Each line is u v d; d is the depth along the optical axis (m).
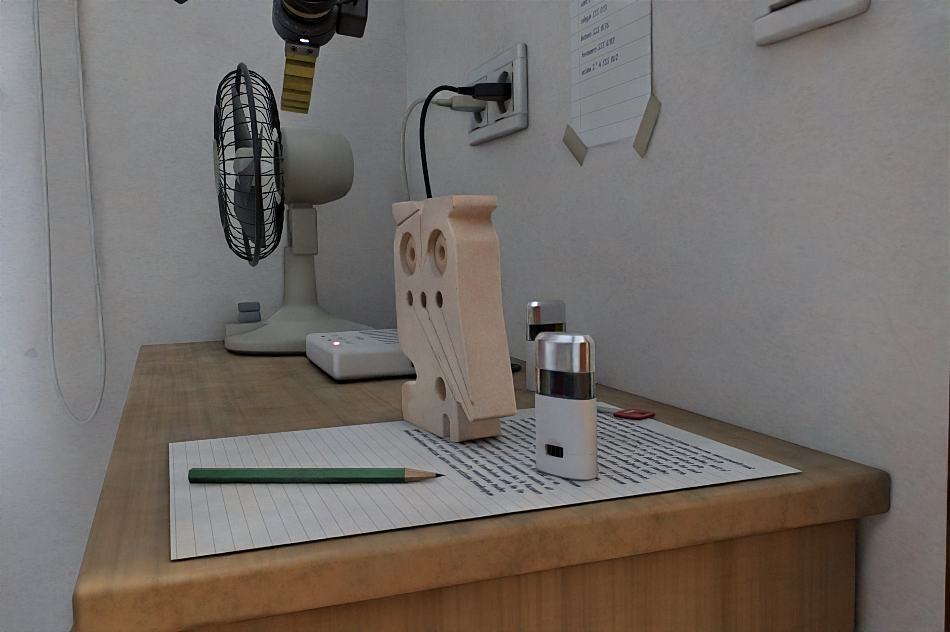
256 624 0.331
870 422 0.440
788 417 0.499
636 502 0.384
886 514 0.433
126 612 0.305
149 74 1.110
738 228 0.534
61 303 1.093
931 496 0.407
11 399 1.081
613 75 0.667
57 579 1.113
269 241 1.176
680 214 0.593
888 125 0.420
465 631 0.362
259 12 1.151
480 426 0.503
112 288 1.112
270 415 0.606
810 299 0.477
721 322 0.555
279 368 0.842
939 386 0.400
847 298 0.451
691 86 0.573
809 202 0.474
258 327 0.977
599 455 0.465
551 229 0.792
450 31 1.034
